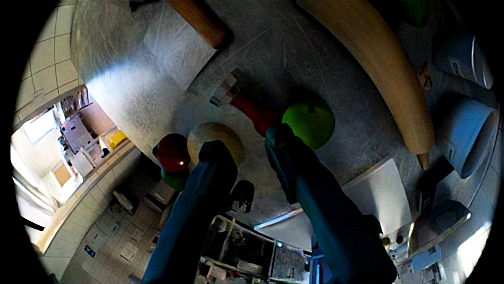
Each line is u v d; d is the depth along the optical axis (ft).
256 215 1.247
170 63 0.592
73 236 1.621
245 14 0.430
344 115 0.594
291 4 0.374
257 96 0.638
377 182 0.707
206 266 5.460
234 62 0.565
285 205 1.067
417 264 1.227
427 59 0.279
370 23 0.228
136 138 1.030
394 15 0.249
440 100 0.340
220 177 0.252
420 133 0.352
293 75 0.552
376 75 0.352
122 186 5.289
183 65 0.588
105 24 0.414
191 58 0.558
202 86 0.657
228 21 0.456
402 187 0.681
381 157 0.656
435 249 1.023
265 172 0.899
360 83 0.491
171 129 0.865
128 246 3.942
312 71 0.523
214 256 6.603
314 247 1.090
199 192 0.208
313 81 0.546
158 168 6.622
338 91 0.541
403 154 0.601
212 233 7.536
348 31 0.289
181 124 0.821
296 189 0.202
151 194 5.105
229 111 0.710
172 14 0.418
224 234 7.350
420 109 0.302
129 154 4.754
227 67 0.583
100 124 6.179
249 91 0.633
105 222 3.715
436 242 0.642
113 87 0.755
